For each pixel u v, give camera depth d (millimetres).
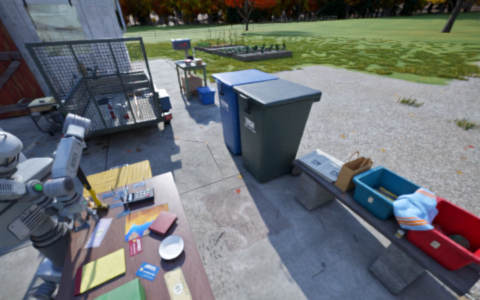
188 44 5169
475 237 1118
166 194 1142
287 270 1481
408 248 1164
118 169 1727
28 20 3866
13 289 1432
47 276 1134
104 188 1529
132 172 1685
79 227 969
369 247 1609
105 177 1640
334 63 8132
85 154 2929
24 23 3898
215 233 1761
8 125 3930
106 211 1051
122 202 1074
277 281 1421
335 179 1626
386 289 1357
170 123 3761
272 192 2160
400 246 1191
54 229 1048
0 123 4028
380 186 1533
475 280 1014
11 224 810
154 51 14023
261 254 1589
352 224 1793
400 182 1404
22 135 3534
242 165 2585
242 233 1755
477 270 1053
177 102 4764
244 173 2447
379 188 1503
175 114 4130
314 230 1754
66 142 830
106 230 952
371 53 10262
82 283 750
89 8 4182
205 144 3058
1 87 3917
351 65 7740
